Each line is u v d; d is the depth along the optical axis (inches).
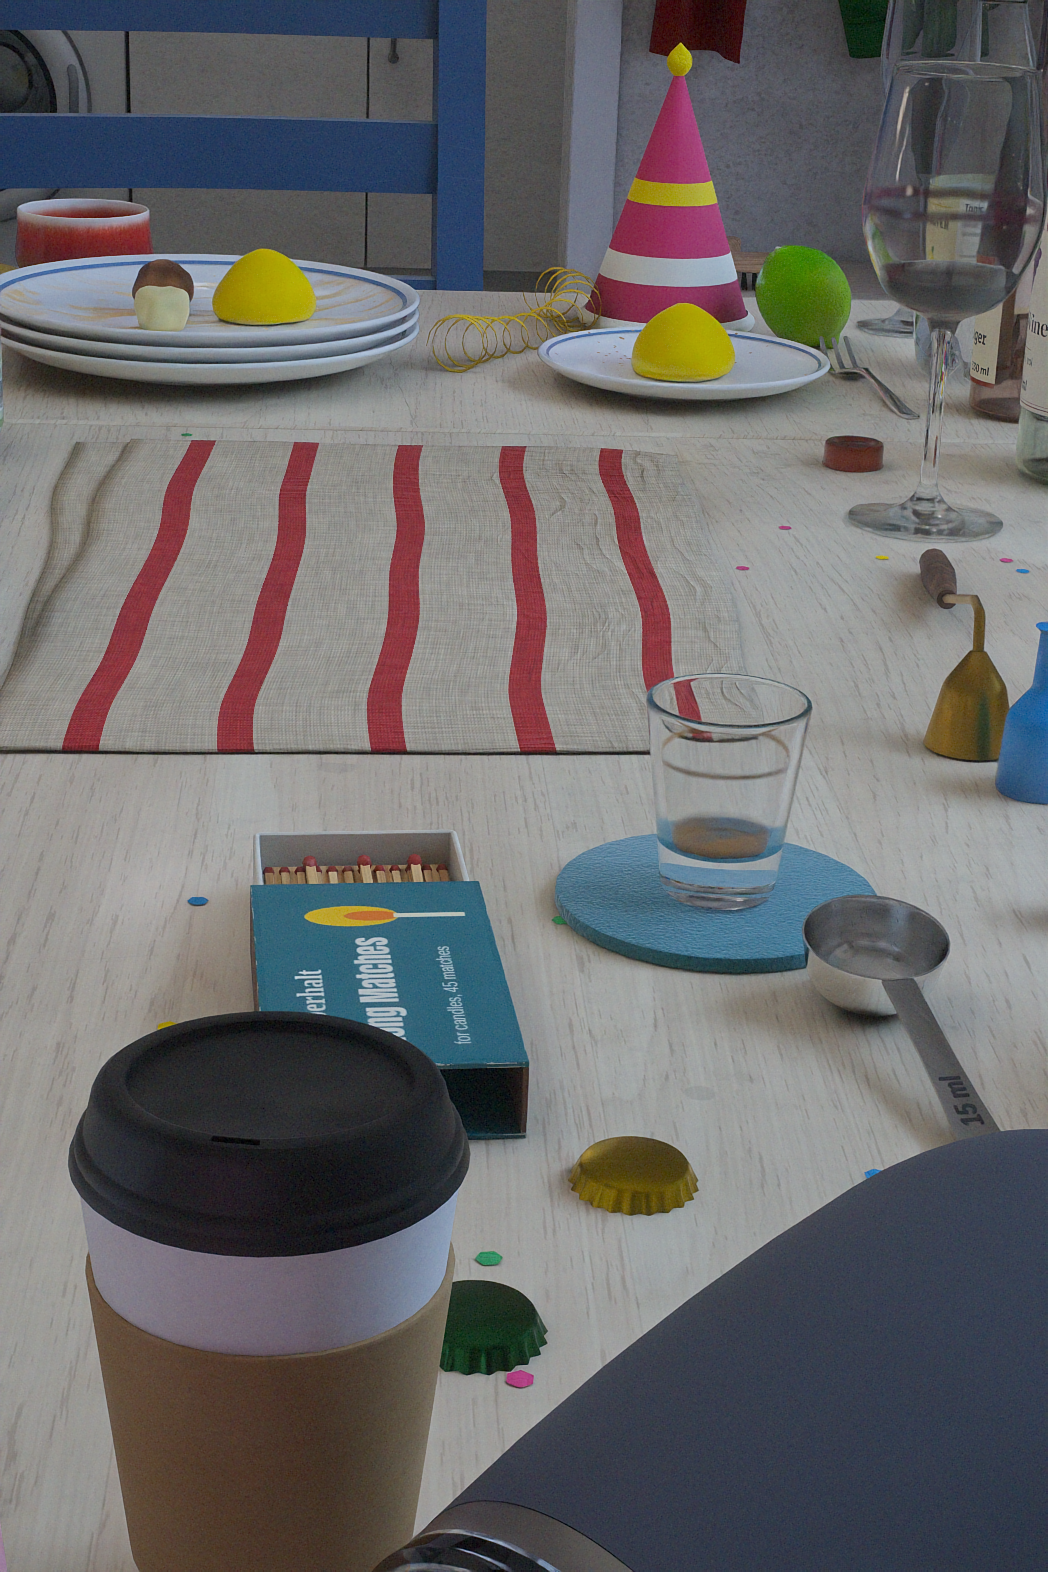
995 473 50.82
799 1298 15.07
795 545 45.51
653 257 62.01
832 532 46.39
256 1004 26.76
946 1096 25.76
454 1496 20.03
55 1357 21.59
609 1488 13.97
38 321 53.89
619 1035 27.48
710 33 132.95
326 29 74.35
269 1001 26.04
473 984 26.56
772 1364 14.54
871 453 50.46
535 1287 22.83
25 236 62.73
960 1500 13.86
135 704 36.22
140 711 35.98
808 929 28.34
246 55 195.87
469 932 27.76
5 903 30.12
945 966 29.38
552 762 35.05
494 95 197.87
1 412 49.44
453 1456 20.50
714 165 135.71
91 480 47.75
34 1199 23.95
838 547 45.48
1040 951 29.85
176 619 39.91
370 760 34.89
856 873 31.31
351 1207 16.33
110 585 41.36
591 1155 24.58
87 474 48.15
